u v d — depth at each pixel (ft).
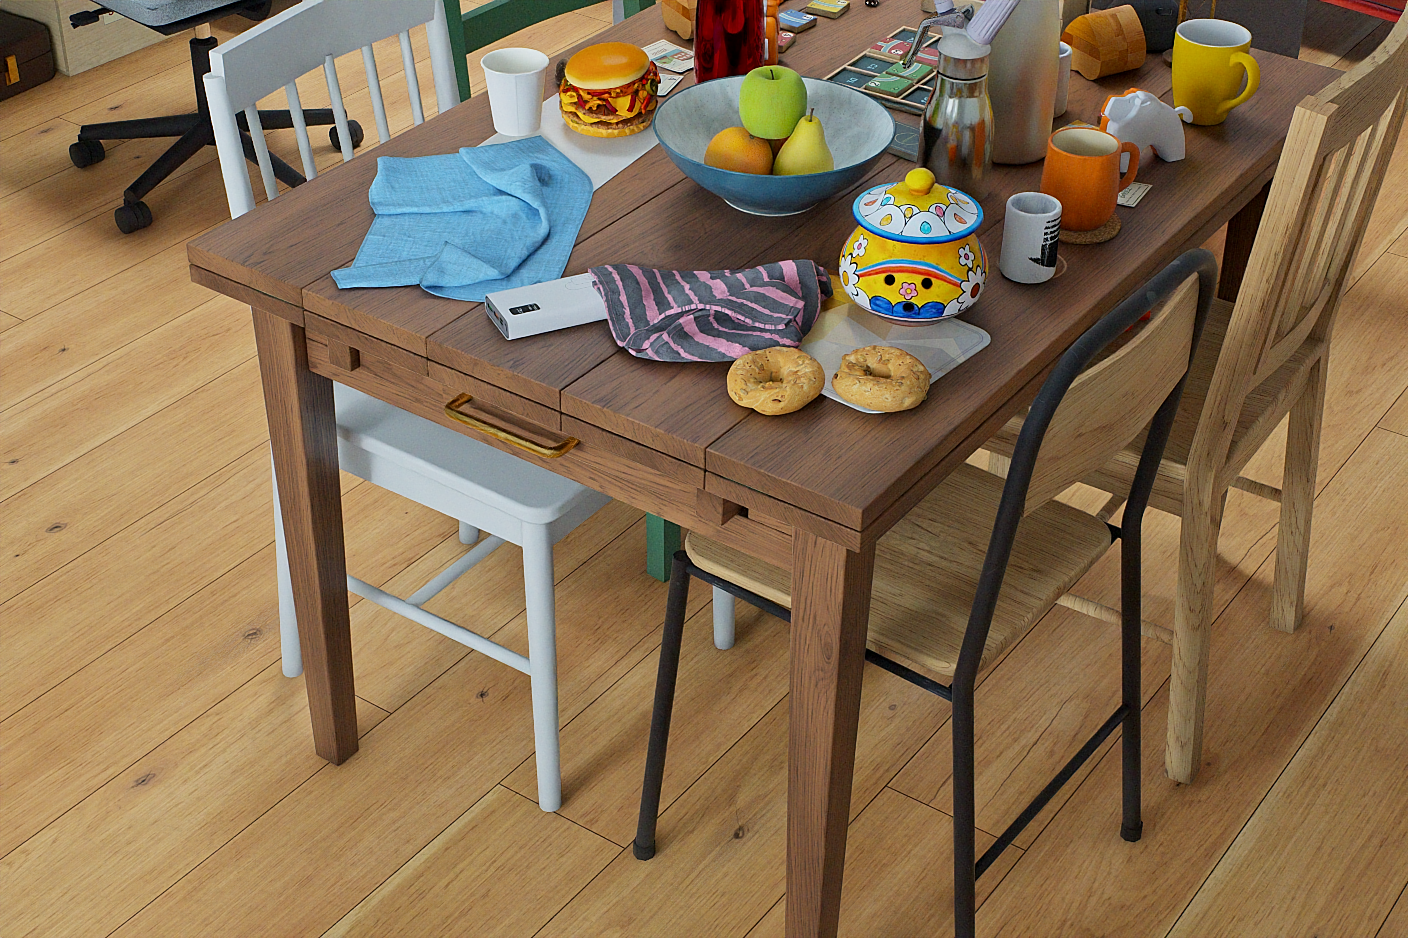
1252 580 9.995
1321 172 7.404
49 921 8.089
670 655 7.831
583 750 8.938
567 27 15.480
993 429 6.821
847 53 8.978
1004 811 8.664
